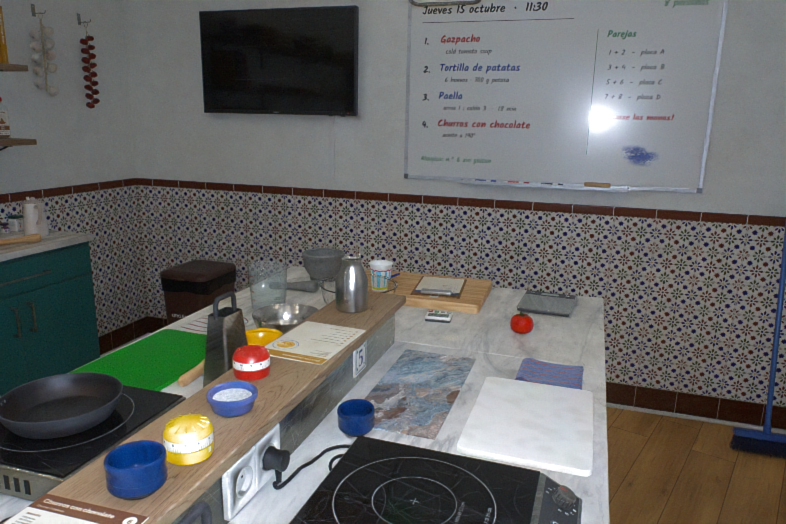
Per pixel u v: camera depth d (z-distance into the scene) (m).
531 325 1.731
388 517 0.830
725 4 2.728
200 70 3.647
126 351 1.527
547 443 1.133
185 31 3.622
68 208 3.464
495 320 1.858
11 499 0.958
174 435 0.808
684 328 3.093
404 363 1.510
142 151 3.904
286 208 3.659
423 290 2.004
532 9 2.987
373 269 2.015
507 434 1.163
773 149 2.807
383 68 3.296
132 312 4.038
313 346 1.247
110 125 3.714
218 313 1.270
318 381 1.119
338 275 1.470
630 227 3.069
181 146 3.804
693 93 2.848
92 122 3.579
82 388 1.162
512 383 1.388
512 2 3.009
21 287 2.702
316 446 1.129
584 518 0.941
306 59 3.342
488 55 3.098
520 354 1.593
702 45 2.794
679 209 2.986
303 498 0.975
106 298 3.805
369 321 1.412
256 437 0.916
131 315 4.032
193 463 0.818
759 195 2.865
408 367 1.487
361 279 1.459
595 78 2.965
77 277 2.997
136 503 0.738
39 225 2.912
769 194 2.851
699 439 2.968
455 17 3.109
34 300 2.772
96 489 0.764
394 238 3.482
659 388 3.197
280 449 1.055
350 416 1.205
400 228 3.458
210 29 3.484
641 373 3.210
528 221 3.223
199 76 3.658
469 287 2.105
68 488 0.765
